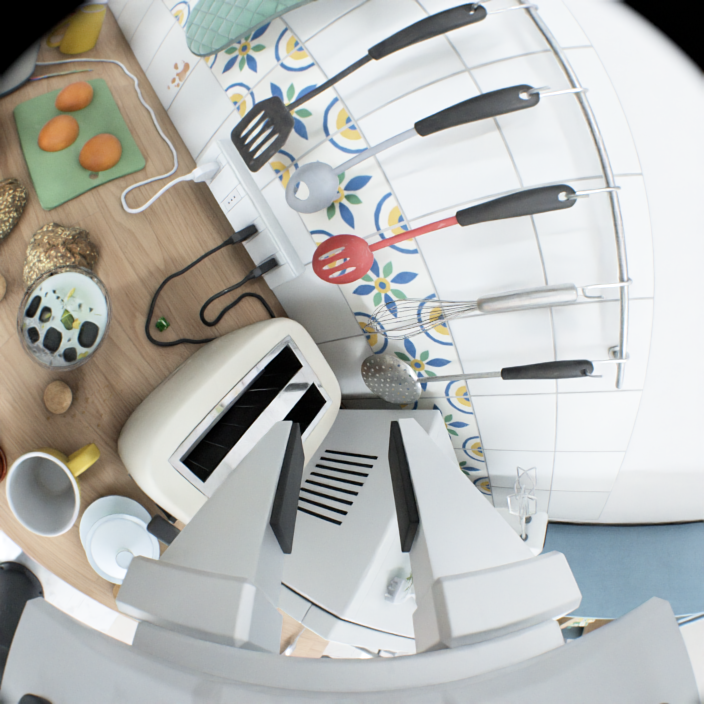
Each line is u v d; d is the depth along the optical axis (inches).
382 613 11.68
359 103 8.56
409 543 2.12
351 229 13.90
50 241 7.03
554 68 3.84
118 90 7.16
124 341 12.02
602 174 5.57
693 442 9.95
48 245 6.93
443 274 13.48
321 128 10.09
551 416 15.76
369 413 19.85
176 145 12.48
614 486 16.59
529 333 13.15
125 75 6.83
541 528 15.76
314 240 15.39
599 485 17.00
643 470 13.98
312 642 20.82
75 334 6.56
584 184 6.92
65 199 7.55
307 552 12.89
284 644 18.32
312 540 13.39
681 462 11.30
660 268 7.03
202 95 9.64
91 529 8.05
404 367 15.94
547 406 15.46
